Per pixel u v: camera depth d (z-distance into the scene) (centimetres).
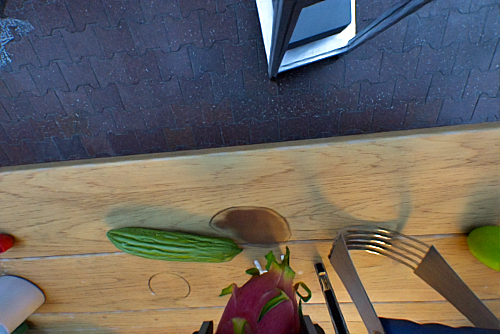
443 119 107.0
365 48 93.9
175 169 21.2
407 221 23.4
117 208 23.7
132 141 117.2
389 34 91.2
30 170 21.8
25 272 29.3
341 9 68.4
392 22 54.8
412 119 107.3
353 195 22.0
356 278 16.9
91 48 96.9
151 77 101.7
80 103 108.4
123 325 34.8
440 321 31.7
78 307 32.8
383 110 105.7
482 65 95.7
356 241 24.8
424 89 100.9
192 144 116.9
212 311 32.4
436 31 90.4
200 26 91.7
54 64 100.4
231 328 12.1
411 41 92.2
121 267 28.3
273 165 20.7
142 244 21.8
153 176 21.7
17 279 29.2
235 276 28.6
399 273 27.3
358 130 110.6
